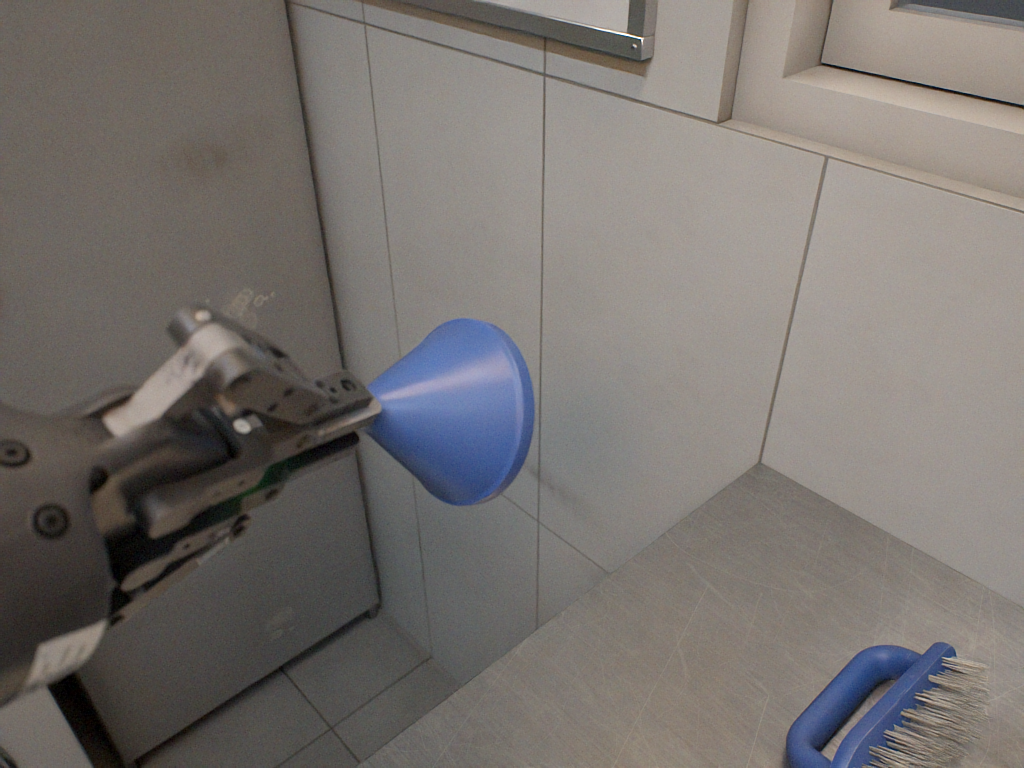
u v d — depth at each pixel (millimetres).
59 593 191
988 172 575
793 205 673
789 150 656
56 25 909
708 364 813
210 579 1411
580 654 640
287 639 1611
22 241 982
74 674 1394
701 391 835
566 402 1011
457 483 343
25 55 902
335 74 1087
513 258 971
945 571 699
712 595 683
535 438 1094
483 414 329
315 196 1266
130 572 239
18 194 958
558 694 612
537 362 1021
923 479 689
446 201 1022
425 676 1680
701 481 890
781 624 659
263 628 1552
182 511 231
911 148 606
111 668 1354
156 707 1459
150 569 246
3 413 200
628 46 707
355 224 1211
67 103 950
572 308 930
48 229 996
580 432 1015
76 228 1016
